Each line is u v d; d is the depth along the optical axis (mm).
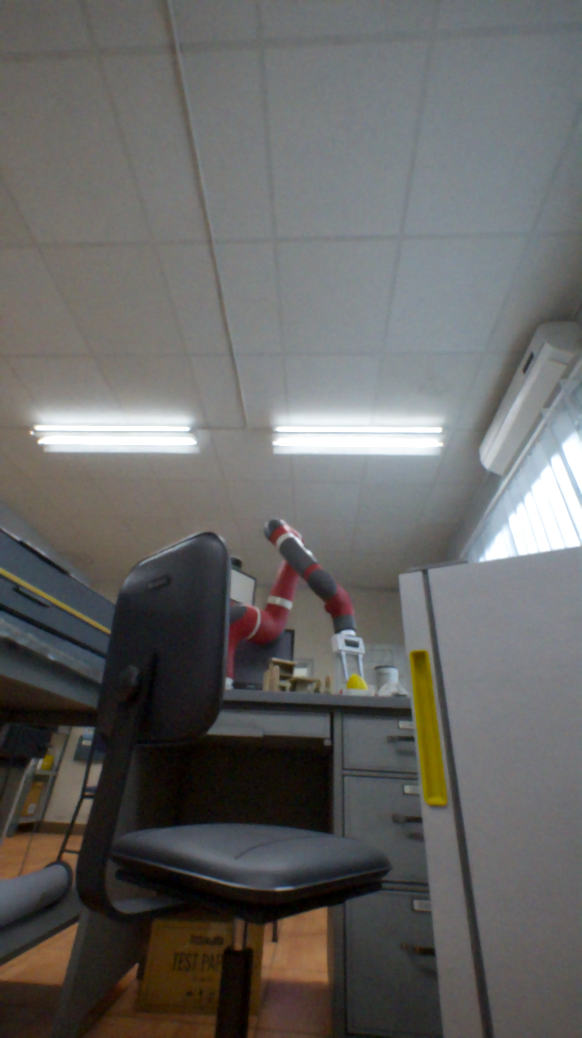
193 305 2202
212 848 600
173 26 1376
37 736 1889
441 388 2575
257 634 1564
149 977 1075
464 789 516
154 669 653
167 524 4125
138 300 2194
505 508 2730
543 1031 394
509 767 507
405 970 842
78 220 1890
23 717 1564
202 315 2247
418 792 1007
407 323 2228
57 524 4233
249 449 3134
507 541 2698
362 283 2063
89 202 1828
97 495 3755
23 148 1680
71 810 4034
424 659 630
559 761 489
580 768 477
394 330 2265
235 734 1076
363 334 2294
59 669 917
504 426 2507
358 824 978
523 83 1458
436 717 569
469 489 3413
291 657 1697
